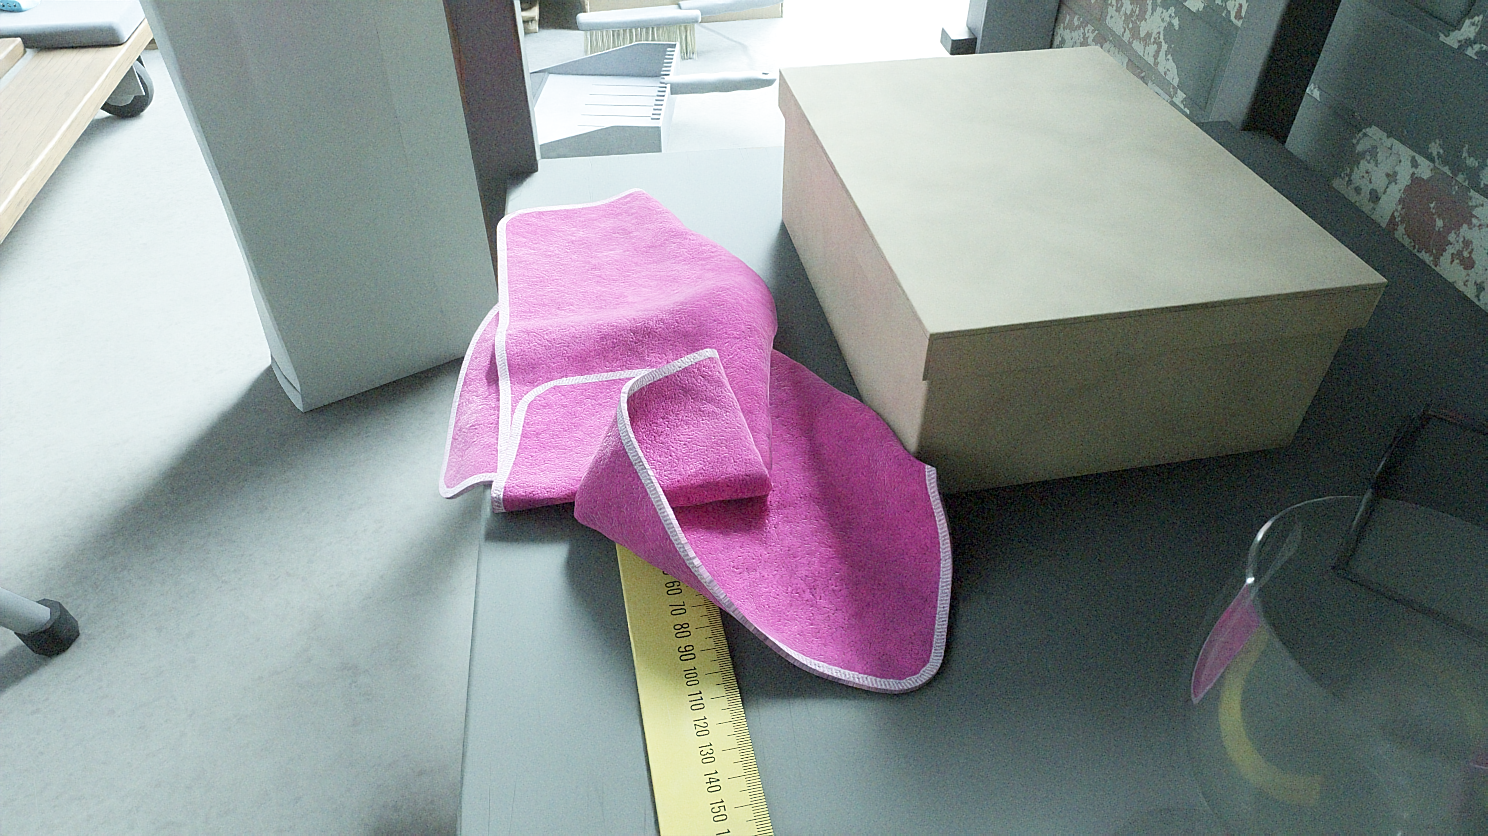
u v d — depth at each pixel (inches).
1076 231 16.02
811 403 17.40
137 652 24.21
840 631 14.19
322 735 22.56
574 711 13.29
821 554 15.25
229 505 27.95
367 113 27.03
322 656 24.17
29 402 31.23
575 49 53.78
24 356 32.99
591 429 17.01
